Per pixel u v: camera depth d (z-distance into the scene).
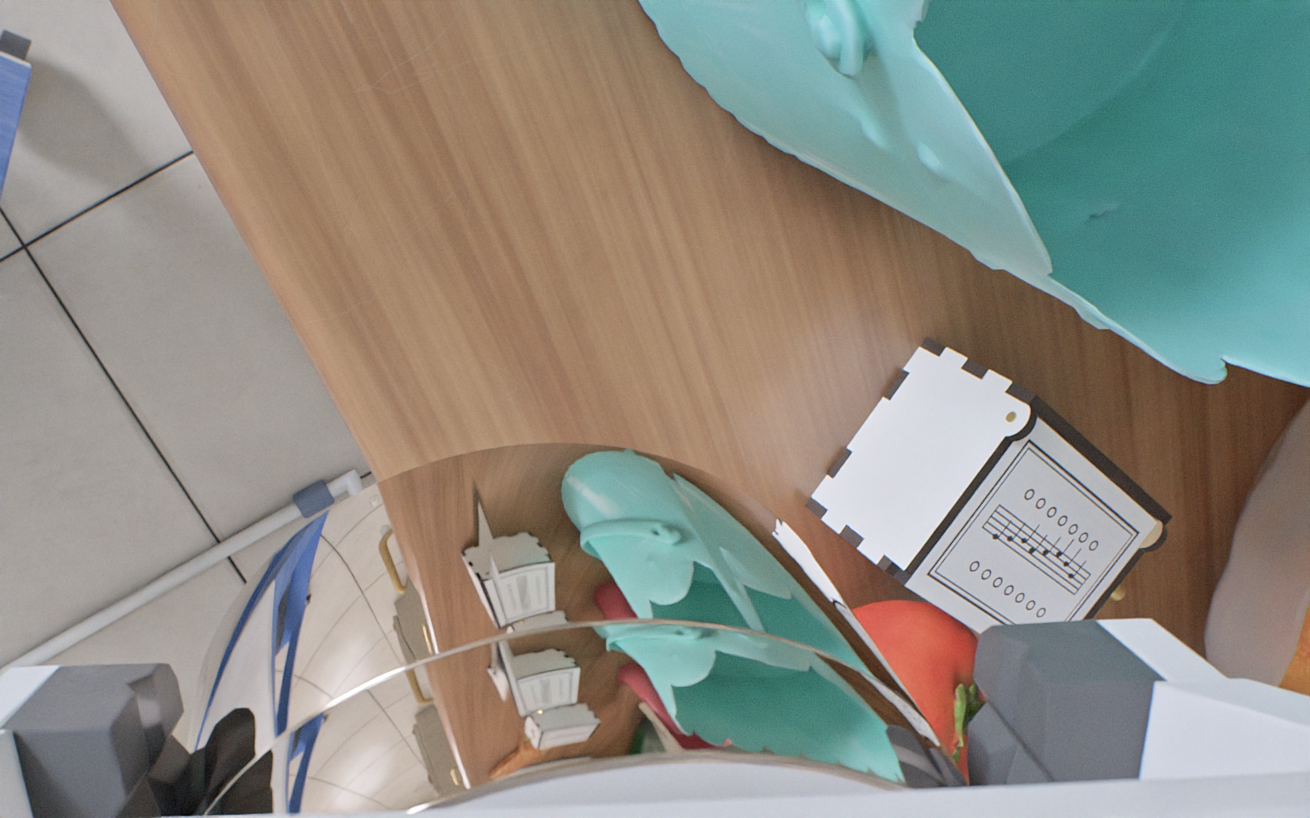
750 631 0.094
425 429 0.269
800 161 0.260
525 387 0.271
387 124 0.231
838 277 0.278
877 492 0.292
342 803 0.085
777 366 0.287
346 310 0.249
